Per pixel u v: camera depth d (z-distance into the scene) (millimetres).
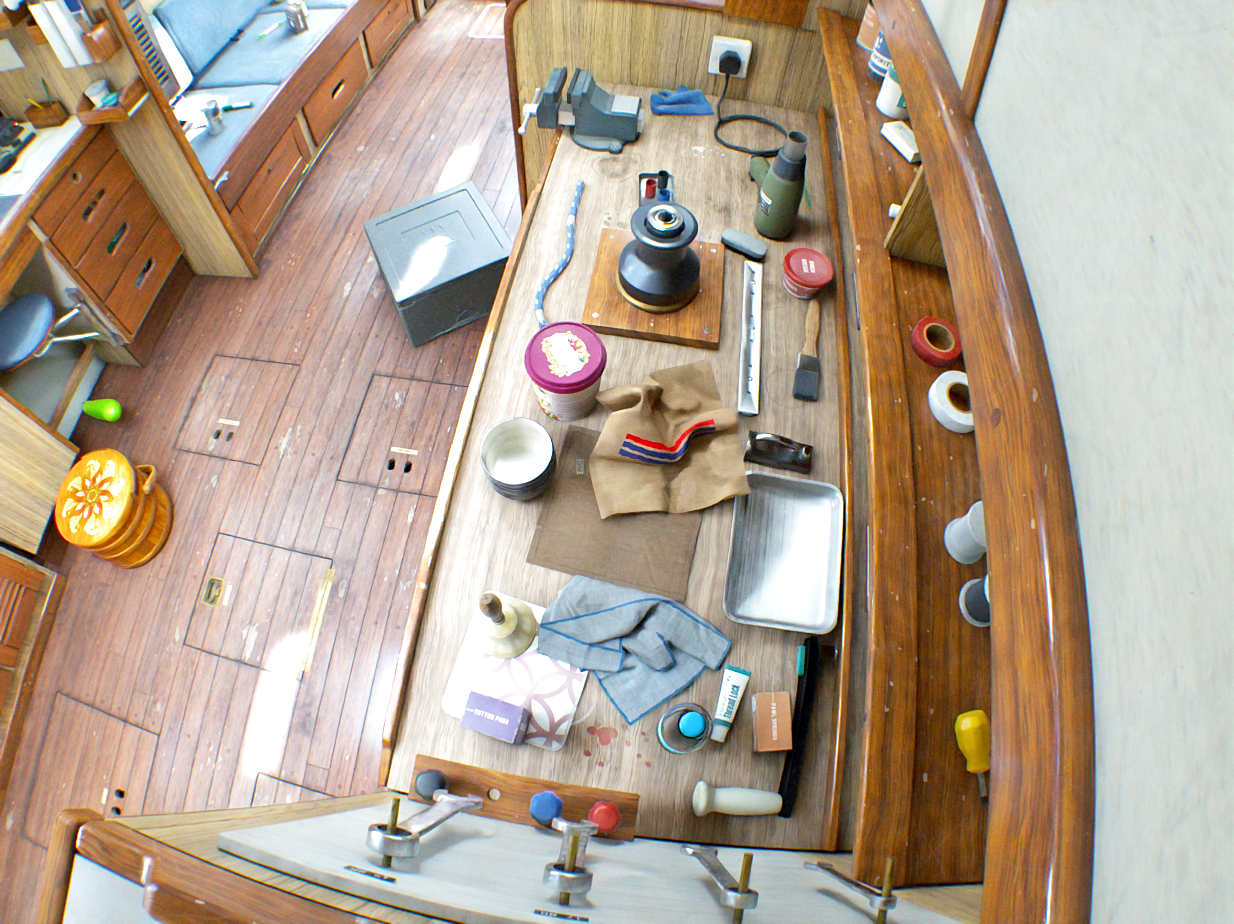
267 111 2009
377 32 2676
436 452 1905
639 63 1309
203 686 1551
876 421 657
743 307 1060
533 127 1512
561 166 1219
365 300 2156
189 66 2024
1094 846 183
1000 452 293
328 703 1563
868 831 477
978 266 332
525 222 1120
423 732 759
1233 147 137
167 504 1752
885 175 859
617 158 1235
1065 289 262
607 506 885
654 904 337
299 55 2191
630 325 1018
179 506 1787
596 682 799
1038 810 203
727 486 893
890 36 499
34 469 1477
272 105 2028
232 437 1977
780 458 932
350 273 2210
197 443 1887
